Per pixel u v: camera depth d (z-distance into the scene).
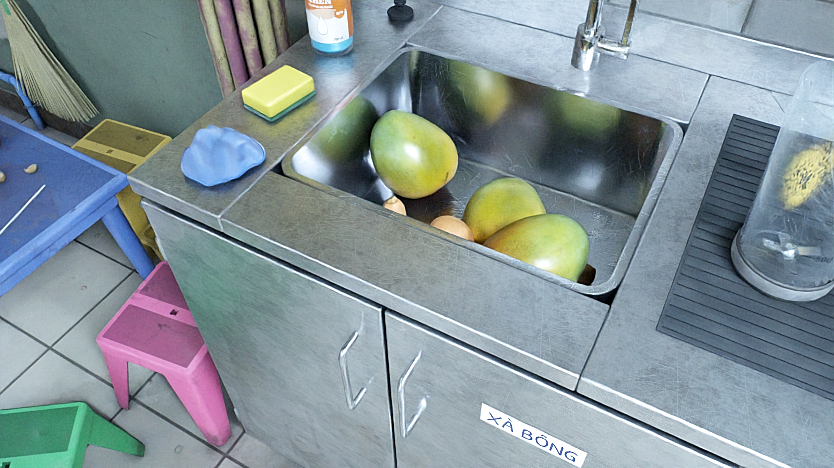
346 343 0.795
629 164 0.981
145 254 1.639
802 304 0.679
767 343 0.649
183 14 1.539
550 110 0.988
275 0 1.141
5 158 1.502
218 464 1.458
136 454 1.441
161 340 1.377
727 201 0.789
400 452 1.004
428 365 0.770
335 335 0.843
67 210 1.381
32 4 1.844
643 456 0.668
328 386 0.971
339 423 1.053
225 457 1.469
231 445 1.488
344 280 0.732
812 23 0.877
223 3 1.094
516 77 0.980
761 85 0.953
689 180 0.819
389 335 0.769
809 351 0.640
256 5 1.115
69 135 2.282
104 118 2.079
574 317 0.677
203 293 0.975
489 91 1.022
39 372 1.624
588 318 0.676
